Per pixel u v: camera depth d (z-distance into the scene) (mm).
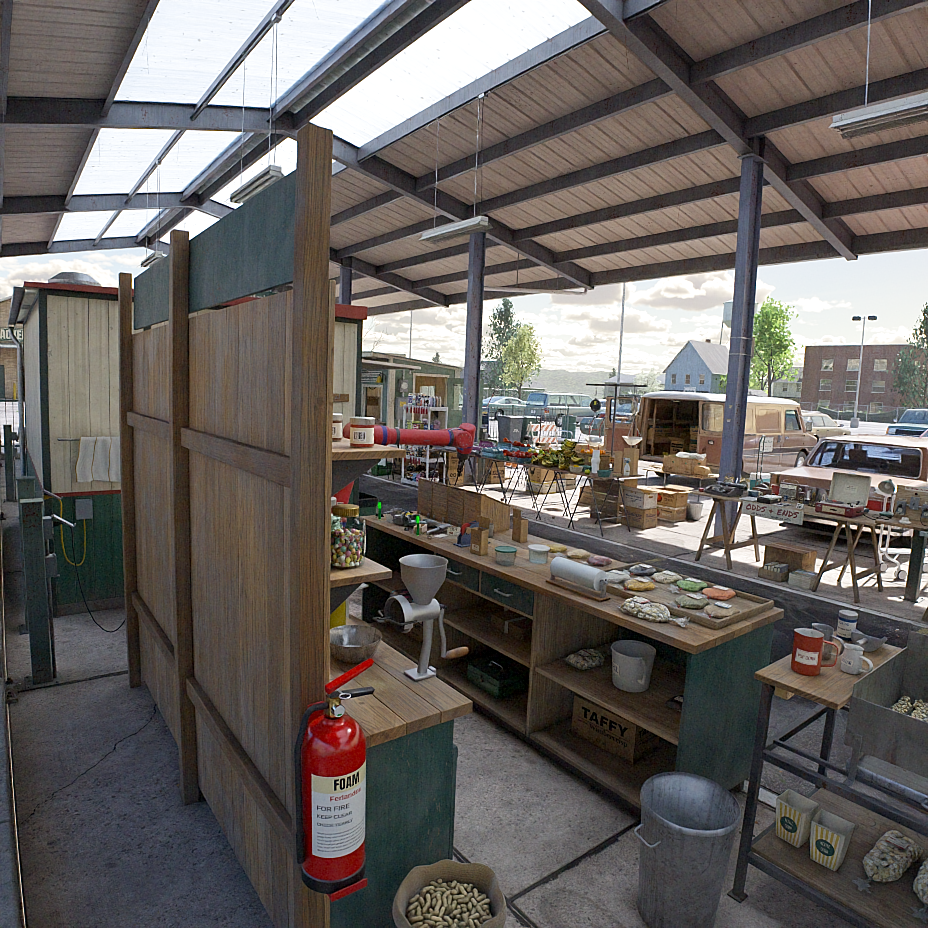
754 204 7245
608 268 12576
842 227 8762
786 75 6060
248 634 1900
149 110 7802
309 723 1398
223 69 7138
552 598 2863
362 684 1841
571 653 3180
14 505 8110
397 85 7722
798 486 6444
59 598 4441
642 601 2584
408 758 1678
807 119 6364
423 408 10839
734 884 2145
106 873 2118
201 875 2152
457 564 3465
